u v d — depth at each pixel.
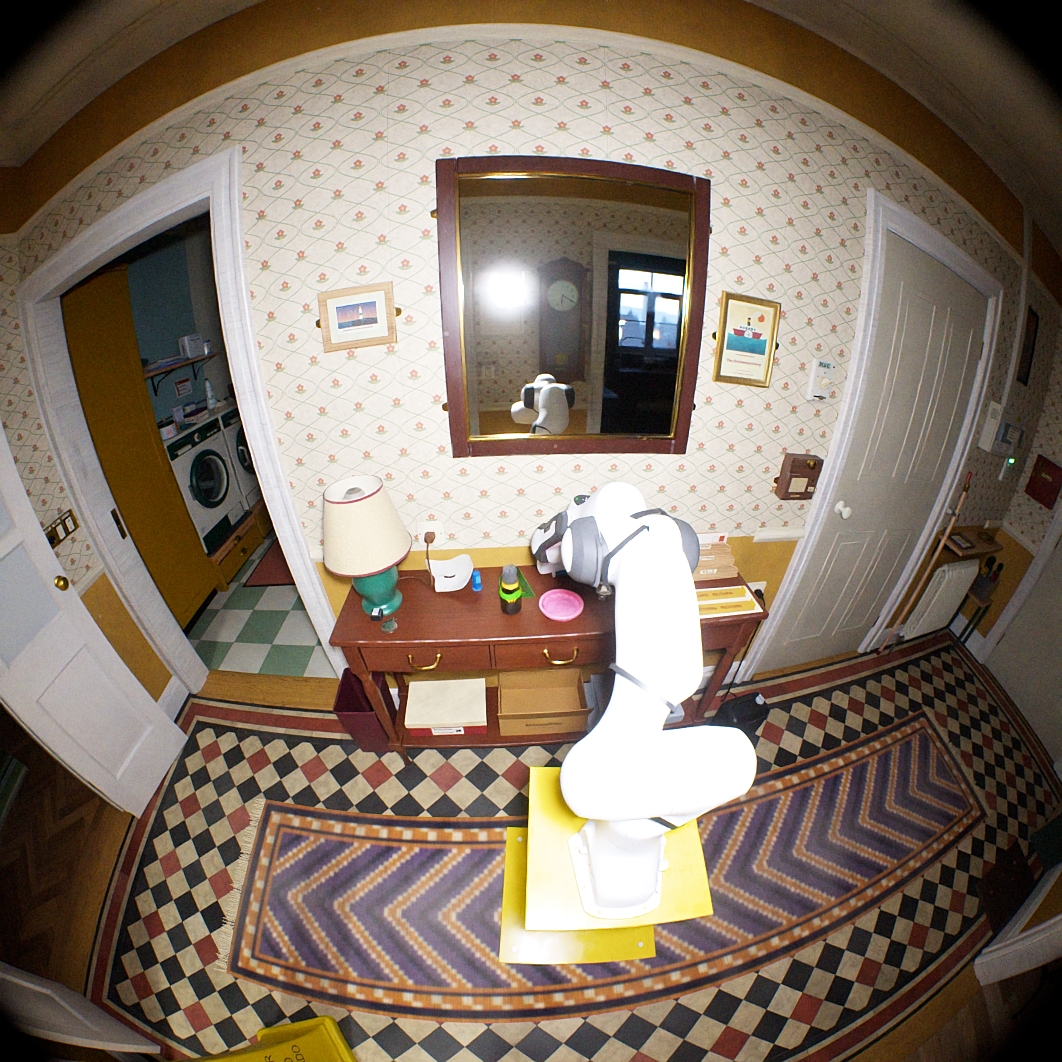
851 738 1.390
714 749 0.397
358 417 0.994
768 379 0.976
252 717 1.581
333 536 0.894
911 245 0.691
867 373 0.943
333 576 1.280
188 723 1.479
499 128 0.612
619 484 0.648
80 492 0.973
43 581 0.736
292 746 1.484
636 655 0.439
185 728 1.450
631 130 0.616
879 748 1.298
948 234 0.620
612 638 1.070
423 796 1.354
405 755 1.421
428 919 0.942
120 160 0.405
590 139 0.634
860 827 1.018
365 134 0.584
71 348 0.944
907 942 0.523
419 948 0.849
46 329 0.640
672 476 1.154
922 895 0.653
